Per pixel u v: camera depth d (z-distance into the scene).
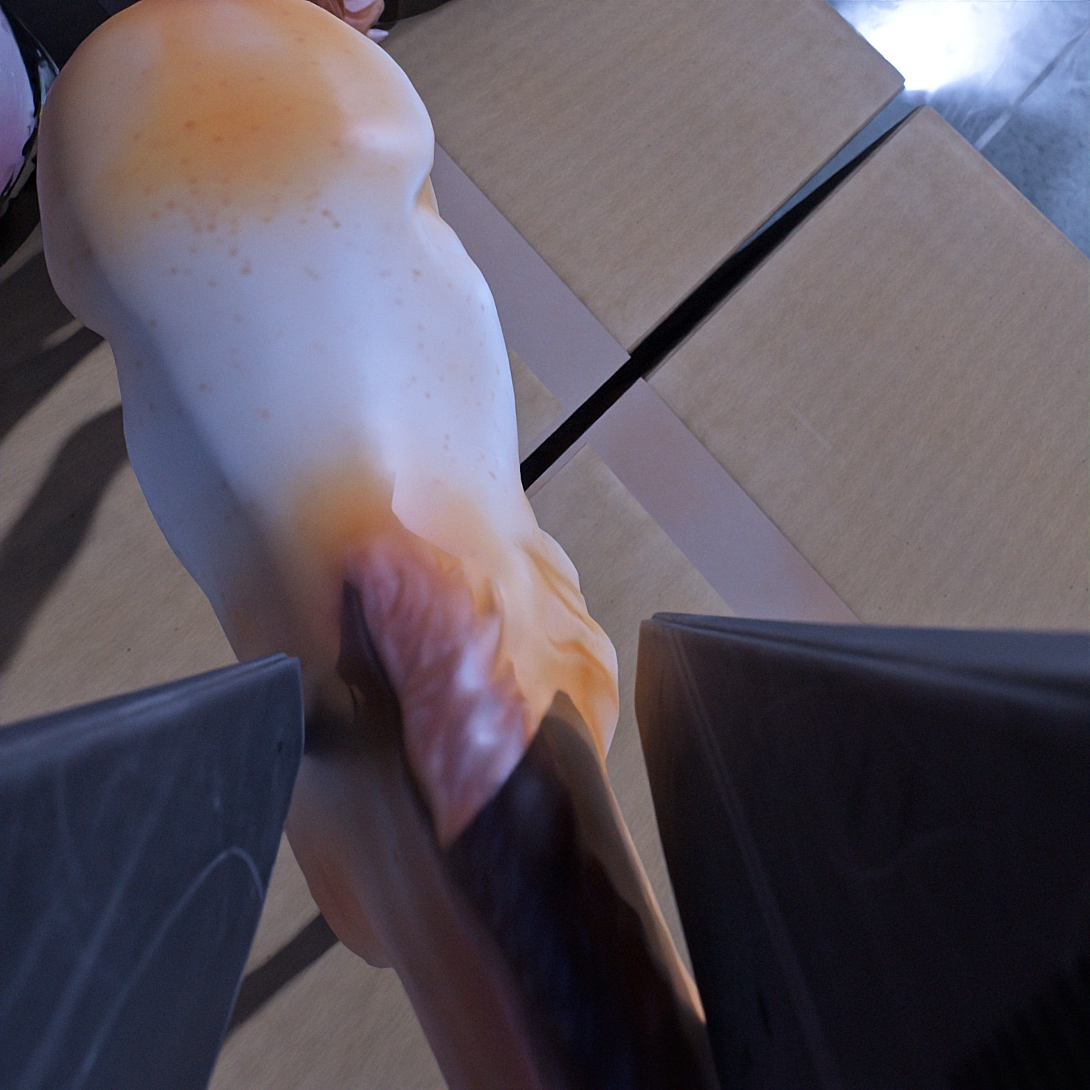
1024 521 0.221
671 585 0.194
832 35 0.272
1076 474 0.230
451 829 0.060
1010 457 0.228
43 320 0.187
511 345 0.208
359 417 0.084
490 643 0.072
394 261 0.092
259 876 0.058
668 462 0.205
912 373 0.231
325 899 0.077
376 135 0.093
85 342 0.187
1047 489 0.226
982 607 0.210
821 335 0.230
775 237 0.283
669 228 0.232
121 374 0.085
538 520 0.193
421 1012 0.060
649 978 0.056
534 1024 0.052
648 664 0.072
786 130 0.254
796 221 0.259
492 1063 0.054
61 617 0.167
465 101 0.233
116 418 0.182
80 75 0.095
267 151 0.087
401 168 0.094
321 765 0.070
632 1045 0.052
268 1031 0.150
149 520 0.176
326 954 0.156
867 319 0.235
